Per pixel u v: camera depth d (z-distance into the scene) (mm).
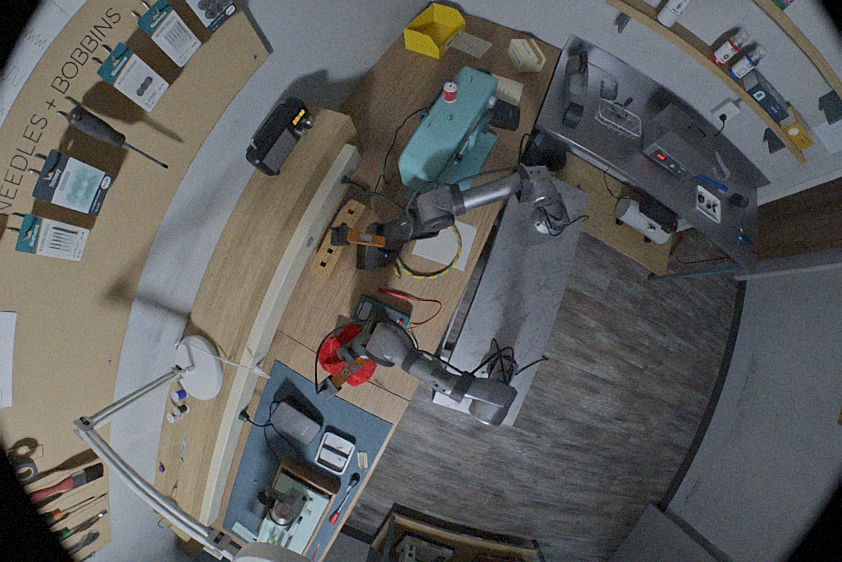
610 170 1652
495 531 1425
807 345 844
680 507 1191
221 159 554
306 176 682
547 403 1591
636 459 1490
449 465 1529
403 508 1468
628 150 917
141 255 408
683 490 1272
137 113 286
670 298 1687
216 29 316
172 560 536
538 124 928
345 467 721
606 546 1345
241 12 361
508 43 999
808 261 949
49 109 139
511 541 1403
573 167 1670
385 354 464
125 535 346
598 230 1604
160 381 439
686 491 1240
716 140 893
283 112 589
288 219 673
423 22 956
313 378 792
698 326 1647
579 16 806
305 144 697
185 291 589
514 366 730
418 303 829
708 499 1021
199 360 578
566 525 1413
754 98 520
